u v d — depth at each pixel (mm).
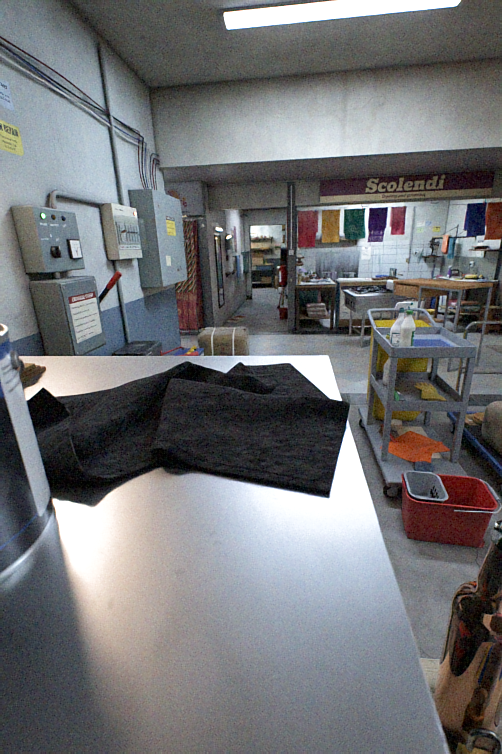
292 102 2639
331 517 292
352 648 197
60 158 1688
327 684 181
